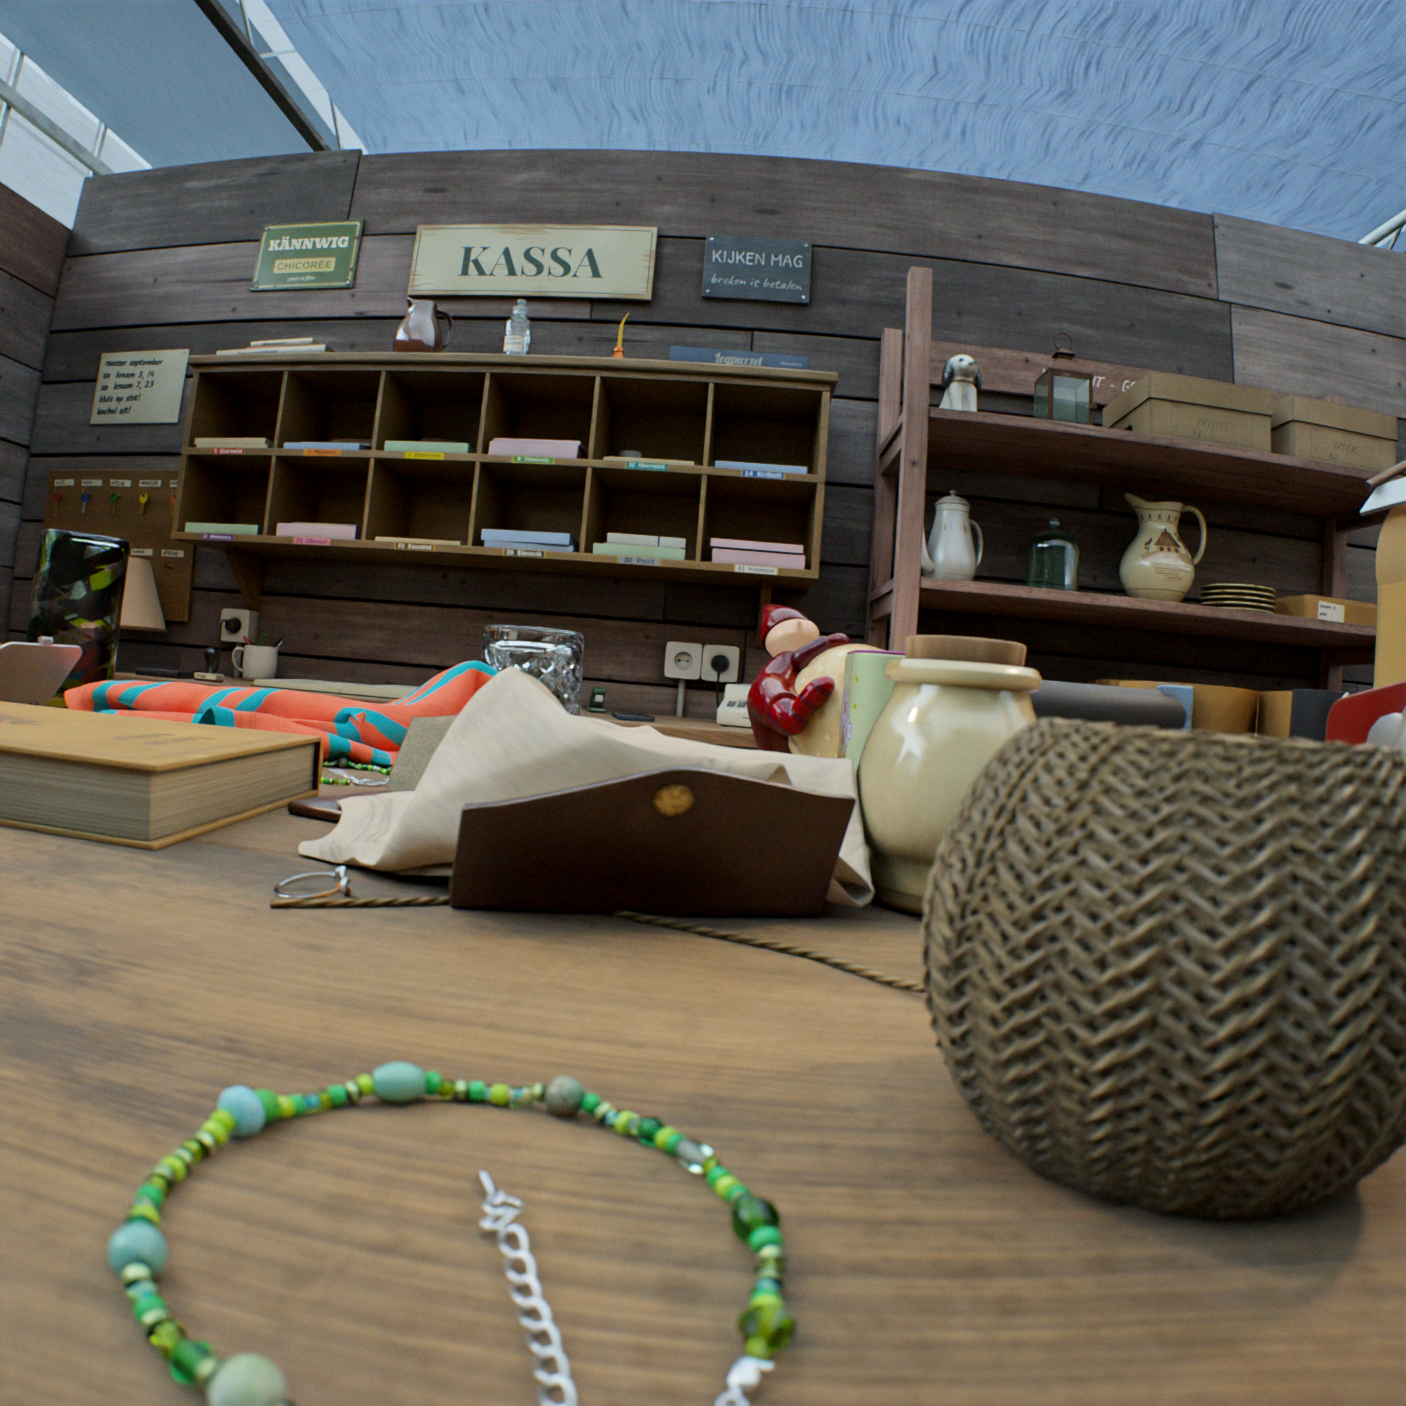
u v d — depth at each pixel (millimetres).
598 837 238
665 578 2175
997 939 115
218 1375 62
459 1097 133
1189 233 2136
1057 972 106
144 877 236
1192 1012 94
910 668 282
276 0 2329
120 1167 99
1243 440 1787
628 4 2366
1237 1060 92
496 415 2070
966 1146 128
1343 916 91
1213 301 2130
